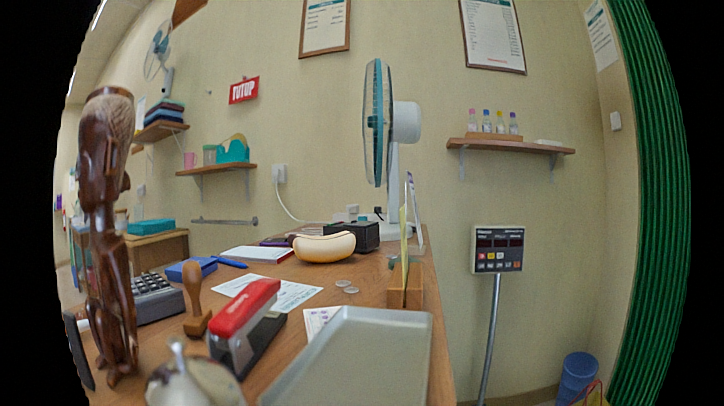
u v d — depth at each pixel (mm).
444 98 1119
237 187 1328
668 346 244
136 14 1560
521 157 1071
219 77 1321
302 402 163
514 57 1027
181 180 1420
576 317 1044
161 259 1162
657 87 368
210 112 1344
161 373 94
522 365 1117
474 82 1088
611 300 859
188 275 227
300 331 276
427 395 177
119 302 119
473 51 1065
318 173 1240
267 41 1251
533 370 1105
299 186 1261
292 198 1271
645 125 552
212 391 103
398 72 1146
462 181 1129
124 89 118
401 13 1122
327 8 1169
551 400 1076
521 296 1105
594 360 877
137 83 1542
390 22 1135
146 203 1533
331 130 1217
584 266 1025
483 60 1060
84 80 1499
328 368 208
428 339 224
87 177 90
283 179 1233
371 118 859
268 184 1291
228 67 1306
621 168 802
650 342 433
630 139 690
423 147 1150
